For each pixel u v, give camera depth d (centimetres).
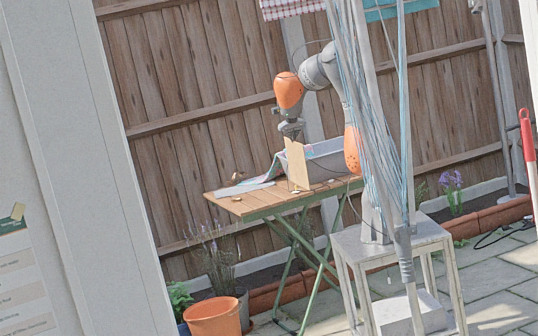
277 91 442.8
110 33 517.9
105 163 159.0
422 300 458.9
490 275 547.5
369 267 422.1
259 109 571.4
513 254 573.4
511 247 584.8
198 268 569.2
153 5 524.3
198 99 551.1
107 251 161.8
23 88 148.6
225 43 553.2
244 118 566.5
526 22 227.0
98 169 158.6
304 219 576.6
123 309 165.0
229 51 554.3
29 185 153.2
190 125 550.6
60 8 150.7
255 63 564.2
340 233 456.6
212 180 563.9
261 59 566.1
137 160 539.3
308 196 484.3
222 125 561.2
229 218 574.1
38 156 151.7
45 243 156.2
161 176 548.1
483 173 661.5
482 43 638.0
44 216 155.3
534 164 256.7
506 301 510.4
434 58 622.5
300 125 459.7
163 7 529.5
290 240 566.8
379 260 423.0
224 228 571.7
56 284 158.3
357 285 422.8
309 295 561.2
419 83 623.6
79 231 158.7
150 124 537.1
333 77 416.3
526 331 473.3
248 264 582.2
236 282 572.1
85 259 160.1
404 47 367.8
